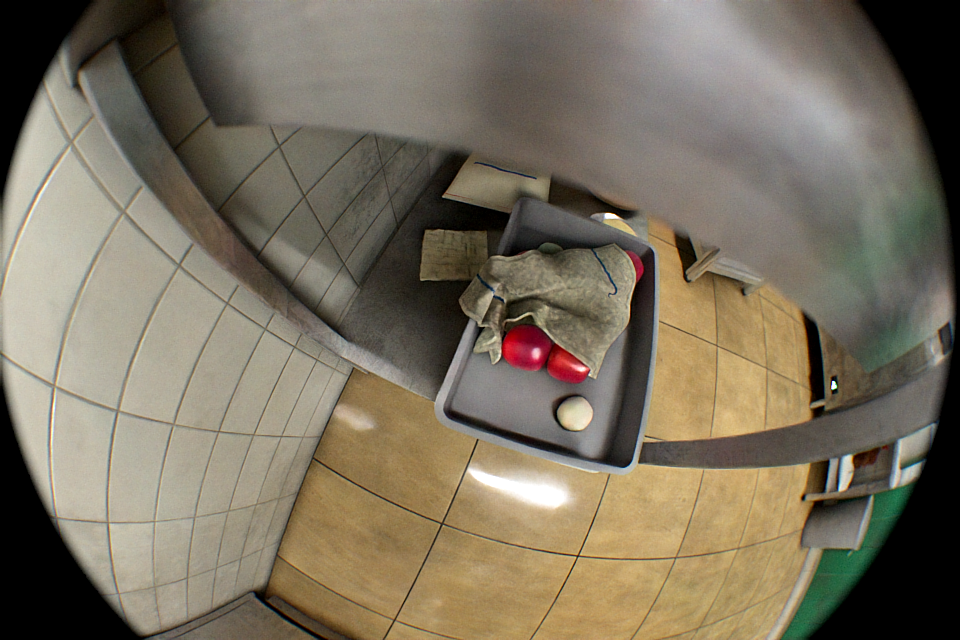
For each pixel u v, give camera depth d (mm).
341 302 586
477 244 659
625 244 540
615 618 367
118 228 103
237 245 227
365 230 583
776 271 72
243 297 311
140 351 149
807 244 54
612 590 432
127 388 125
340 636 304
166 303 184
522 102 73
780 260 68
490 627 387
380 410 692
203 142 172
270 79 84
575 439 410
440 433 674
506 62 63
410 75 75
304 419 544
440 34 60
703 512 524
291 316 354
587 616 388
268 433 416
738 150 51
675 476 602
